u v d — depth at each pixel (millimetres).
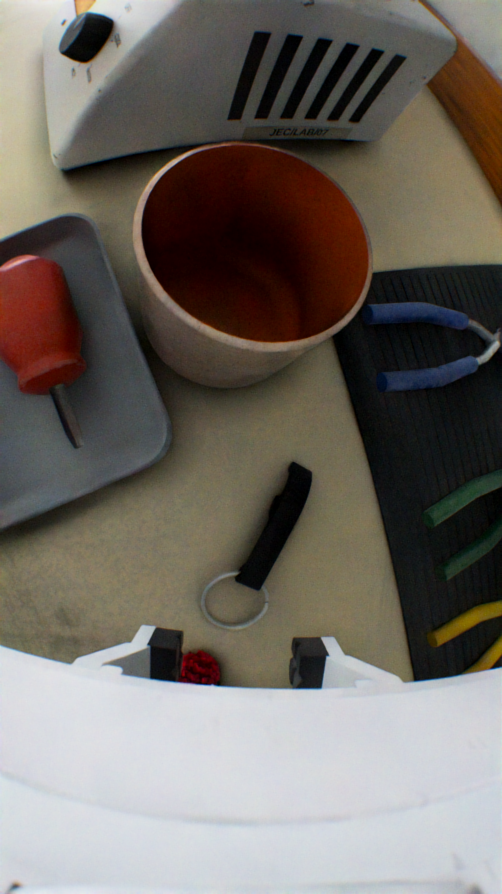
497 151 221
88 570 161
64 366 130
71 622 157
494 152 225
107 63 102
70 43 90
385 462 201
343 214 120
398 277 209
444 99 234
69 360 131
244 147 105
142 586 168
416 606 206
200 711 59
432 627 210
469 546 209
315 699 66
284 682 185
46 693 55
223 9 81
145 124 140
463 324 208
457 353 219
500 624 227
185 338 111
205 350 114
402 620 207
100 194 166
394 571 204
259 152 109
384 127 185
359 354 198
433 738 50
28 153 153
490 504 223
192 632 173
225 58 110
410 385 194
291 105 153
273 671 184
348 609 197
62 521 159
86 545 162
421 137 229
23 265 120
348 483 198
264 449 186
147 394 164
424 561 207
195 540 176
